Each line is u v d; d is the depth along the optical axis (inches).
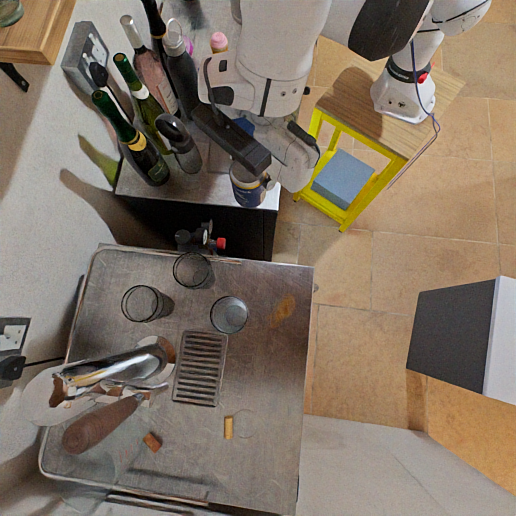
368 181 64.74
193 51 38.16
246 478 25.65
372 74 39.75
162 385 18.49
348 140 73.99
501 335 40.21
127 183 33.93
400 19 10.80
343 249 67.28
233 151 13.98
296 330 28.51
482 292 44.88
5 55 15.51
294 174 15.29
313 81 78.71
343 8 11.26
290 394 27.15
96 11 30.45
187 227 43.71
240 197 20.15
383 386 60.05
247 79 12.15
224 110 16.29
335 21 11.79
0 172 22.00
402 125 37.70
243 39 11.38
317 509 28.96
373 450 45.22
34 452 28.72
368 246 67.22
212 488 25.57
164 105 32.44
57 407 13.99
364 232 68.06
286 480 25.50
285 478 25.54
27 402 14.07
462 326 47.13
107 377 17.53
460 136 73.05
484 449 56.69
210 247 36.10
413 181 70.66
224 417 26.46
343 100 38.94
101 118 33.27
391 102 36.80
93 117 31.88
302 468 36.80
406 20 10.87
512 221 67.32
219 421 26.83
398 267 65.80
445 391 59.38
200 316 29.18
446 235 67.16
